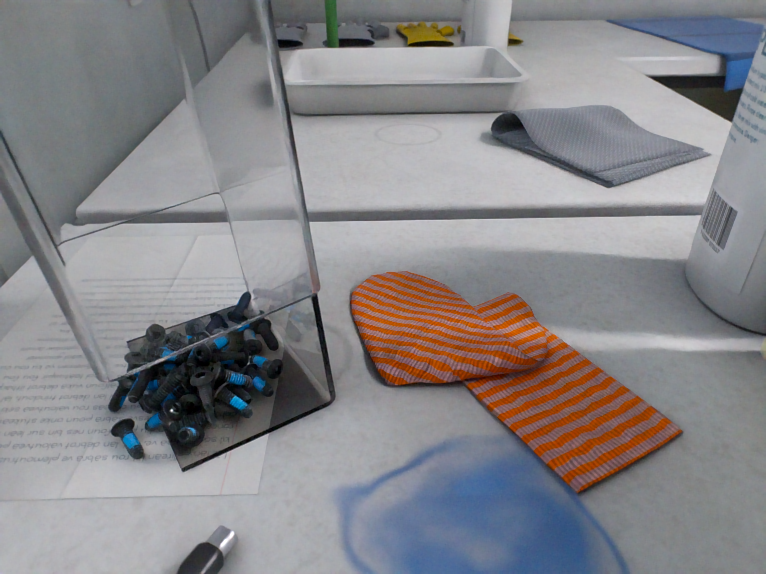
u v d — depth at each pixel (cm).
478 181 53.1
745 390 29.3
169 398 27.4
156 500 24.0
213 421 26.5
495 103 70.7
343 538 22.5
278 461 25.7
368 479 24.8
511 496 23.9
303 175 54.6
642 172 53.7
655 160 55.7
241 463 25.6
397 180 53.4
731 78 133.2
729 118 205.2
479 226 45.3
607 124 62.8
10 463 25.7
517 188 51.6
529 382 29.5
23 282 38.7
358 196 50.4
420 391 29.5
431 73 86.6
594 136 59.9
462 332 31.9
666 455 25.8
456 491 24.1
